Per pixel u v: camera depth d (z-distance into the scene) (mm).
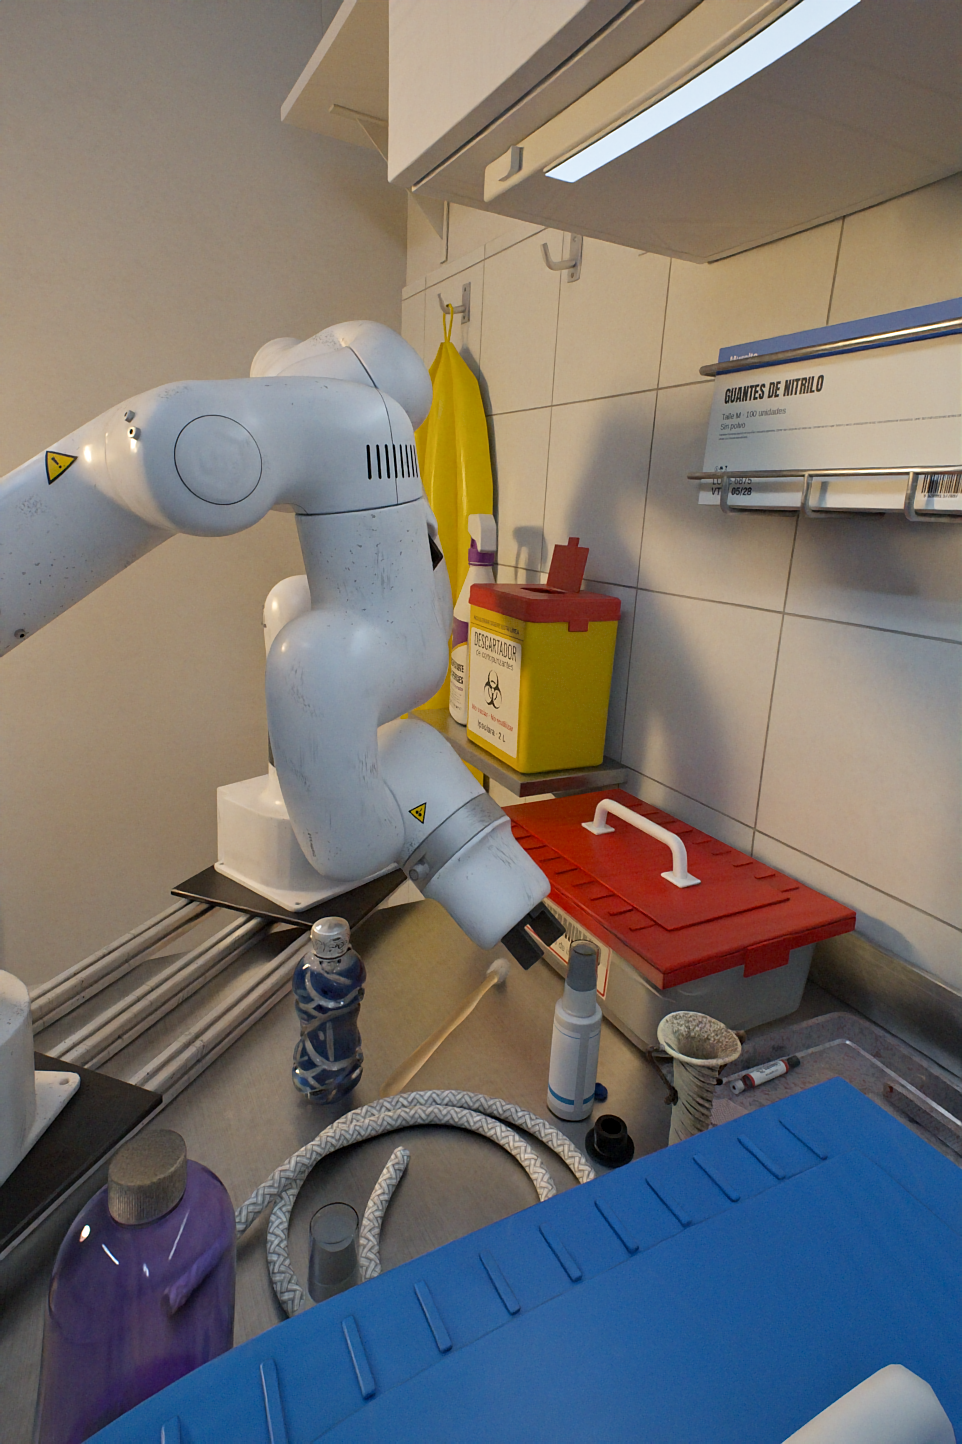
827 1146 337
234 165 1215
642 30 405
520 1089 543
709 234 675
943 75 446
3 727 1230
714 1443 234
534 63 438
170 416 395
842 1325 266
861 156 529
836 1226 298
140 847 1365
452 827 508
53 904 1320
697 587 789
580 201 616
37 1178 430
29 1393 370
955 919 587
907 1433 213
